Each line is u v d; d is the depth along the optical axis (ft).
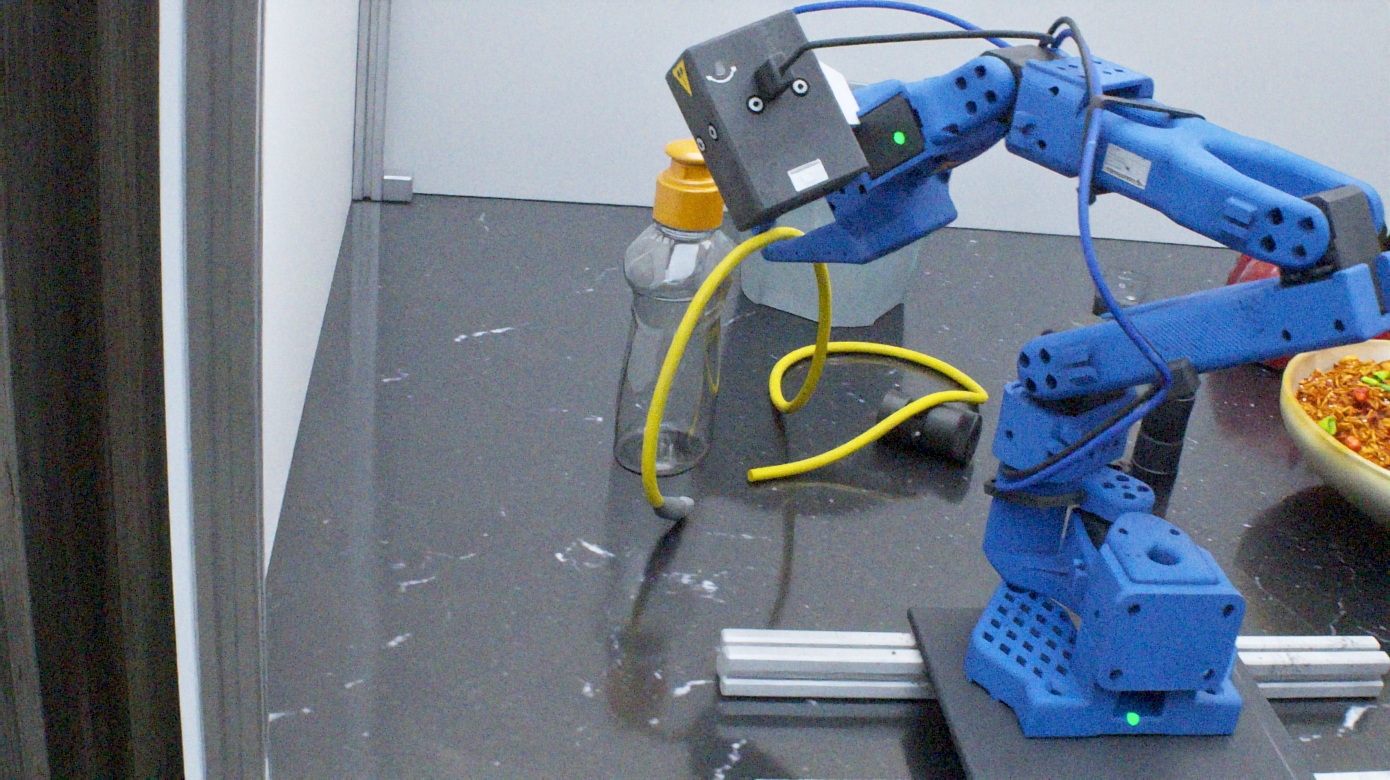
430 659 2.196
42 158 3.046
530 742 2.060
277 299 2.313
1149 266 3.838
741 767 2.056
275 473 2.398
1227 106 3.860
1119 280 3.588
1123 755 1.998
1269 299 1.807
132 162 3.980
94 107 3.510
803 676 2.195
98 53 3.500
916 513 2.680
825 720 2.160
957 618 2.250
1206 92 3.840
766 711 2.167
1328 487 2.898
